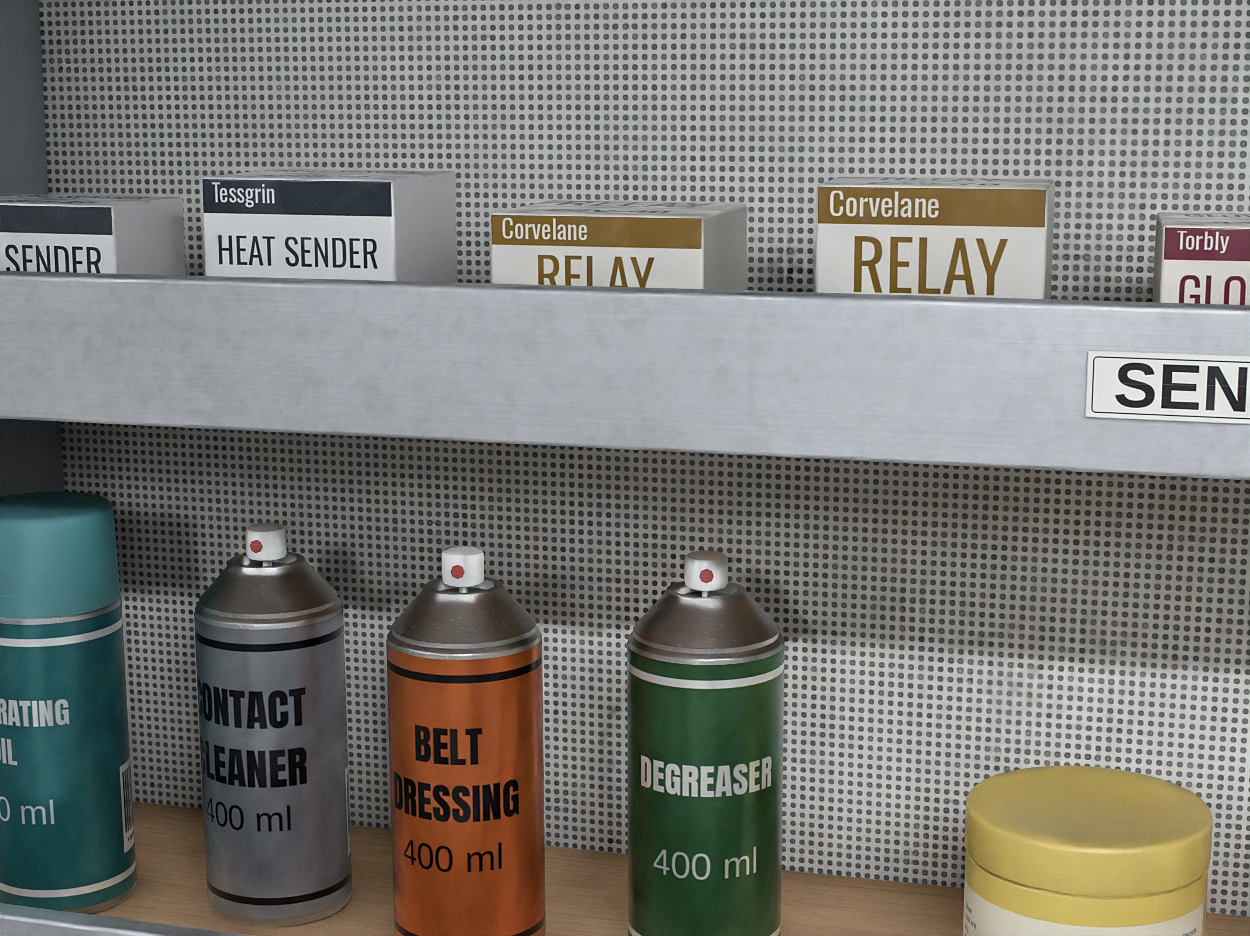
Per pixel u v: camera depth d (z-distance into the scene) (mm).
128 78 1012
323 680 917
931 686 957
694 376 720
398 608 1025
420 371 747
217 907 936
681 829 860
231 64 996
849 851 983
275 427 767
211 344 768
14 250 880
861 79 915
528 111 959
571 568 996
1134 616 925
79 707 922
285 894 924
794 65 922
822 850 987
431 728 861
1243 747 923
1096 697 937
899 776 970
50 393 791
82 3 1011
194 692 1066
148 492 1052
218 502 1042
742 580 973
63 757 922
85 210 865
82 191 1030
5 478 1010
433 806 868
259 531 917
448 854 870
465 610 863
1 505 928
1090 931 794
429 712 860
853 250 780
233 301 763
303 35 983
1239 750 924
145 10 1003
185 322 770
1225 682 920
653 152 947
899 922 932
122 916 940
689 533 976
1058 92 893
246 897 925
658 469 974
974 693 952
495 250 810
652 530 981
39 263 877
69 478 1063
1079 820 819
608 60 945
